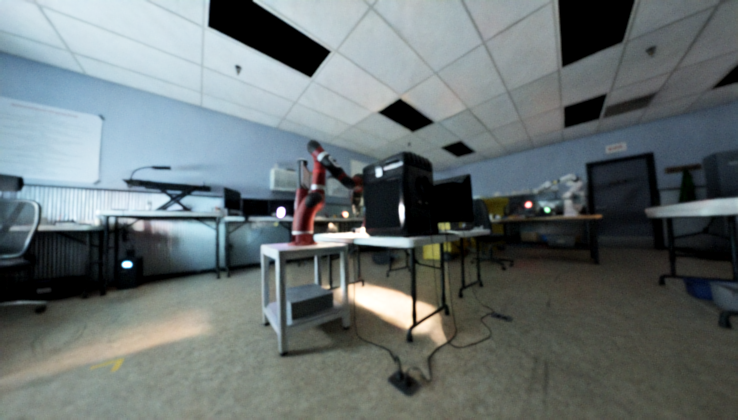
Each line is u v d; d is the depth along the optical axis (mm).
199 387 768
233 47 2025
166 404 681
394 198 1119
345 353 1004
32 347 981
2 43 1680
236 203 3040
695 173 3244
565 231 4656
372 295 1877
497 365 862
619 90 2771
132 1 1498
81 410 632
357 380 815
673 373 714
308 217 1273
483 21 1824
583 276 2146
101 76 2235
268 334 1197
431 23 1852
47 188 1955
